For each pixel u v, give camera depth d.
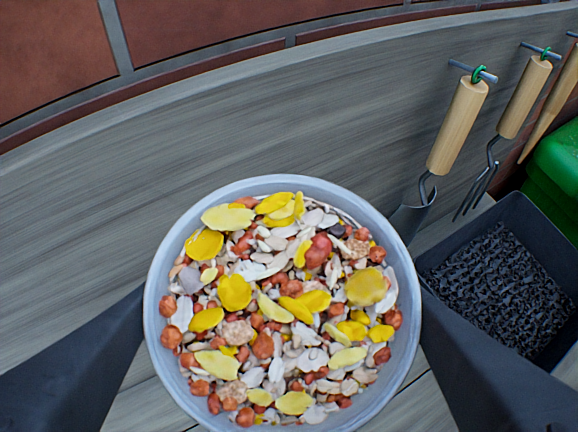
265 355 0.107
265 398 0.104
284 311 0.113
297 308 0.112
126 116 0.183
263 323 0.118
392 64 0.263
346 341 0.113
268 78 0.215
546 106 0.454
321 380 0.110
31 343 0.277
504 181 0.889
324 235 0.121
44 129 0.187
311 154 0.297
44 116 0.181
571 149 0.639
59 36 0.154
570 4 0.348
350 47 0.229
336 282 0.124
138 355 0.409
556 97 0.432
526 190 0.775
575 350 0.506
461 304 0.560
